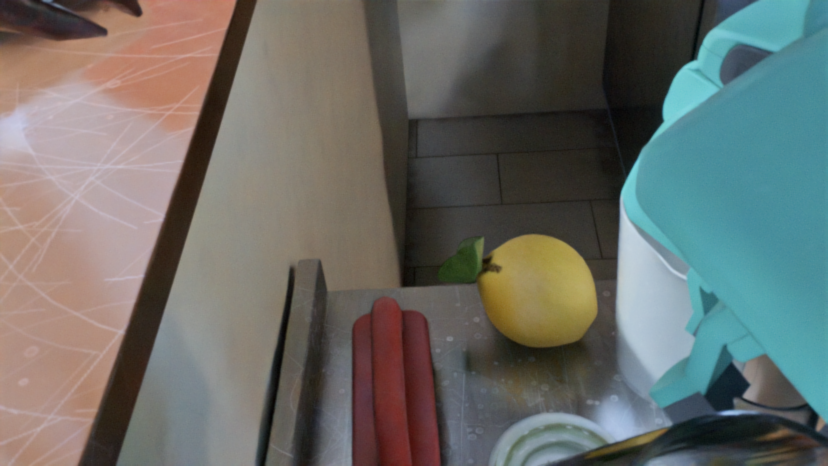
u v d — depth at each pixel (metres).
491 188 2.124
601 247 1.945
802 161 0.171
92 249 0.385
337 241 0.981
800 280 0.182
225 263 0.530
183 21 0.530
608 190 2.084
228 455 0.520
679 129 0.186
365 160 1.293
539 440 0.608
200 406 0.471
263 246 0.628
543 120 2.310
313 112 0.864
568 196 2.080
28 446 0.312
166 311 0.425
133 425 0.380
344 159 1.069
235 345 0.544
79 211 0.405
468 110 2.340
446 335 0.698
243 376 0.560
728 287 0.194
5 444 0.313
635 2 1.784
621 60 1.962
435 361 0.680
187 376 0.452
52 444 0.311
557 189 2.102
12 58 0.511
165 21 0.531
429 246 1.991
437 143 2.274
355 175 1.168
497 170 2.173
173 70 0.489
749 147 0.177
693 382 0.224
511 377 0.663
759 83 0.171
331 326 0.715
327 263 0.905
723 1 1.235
